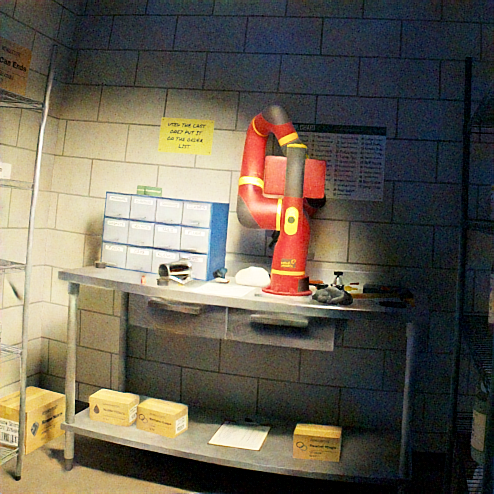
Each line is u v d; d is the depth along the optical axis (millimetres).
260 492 2088
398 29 2904
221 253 2623
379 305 2168
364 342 2584
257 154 2484
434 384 2517
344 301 2127
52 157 2867
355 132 2801
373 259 2668
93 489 1895
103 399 2151
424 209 2703
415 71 2851
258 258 2704
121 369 2545
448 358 2540
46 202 2804
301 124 2828
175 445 2027
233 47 2946
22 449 1892
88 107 2935
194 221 2490
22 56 2092
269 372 2578
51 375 2626
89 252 2762
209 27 2980
